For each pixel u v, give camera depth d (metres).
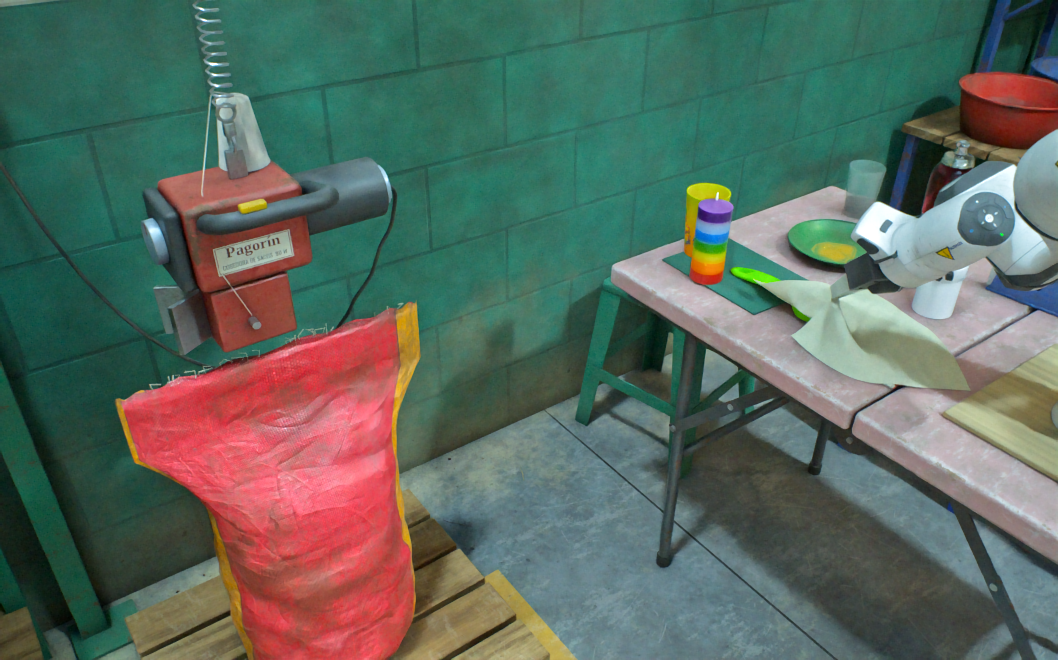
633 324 2.473
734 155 2.397
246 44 1.477
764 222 1.795
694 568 1.942
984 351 1.410
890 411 1.273
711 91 2.223
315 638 1.438
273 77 1.530
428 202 1.849
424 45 1.677
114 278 1.523
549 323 2.256
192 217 1.063
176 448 1.264
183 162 1.503
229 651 1.623
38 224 1.408
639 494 2.134
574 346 2.360
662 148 2.210
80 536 1.715
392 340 1.415
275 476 1.321
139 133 1.438
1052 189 0.872
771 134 2.453
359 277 1.831
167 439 1.249
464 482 2.157
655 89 2.101
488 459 2.229
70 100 1.354
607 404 2.432
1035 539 1.098
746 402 1.520
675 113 2.180
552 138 1.975
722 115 2.291
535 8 1.791
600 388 2.495
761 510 2.098
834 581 1.921
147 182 1.482
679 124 2.207
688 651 1.761
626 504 2.104
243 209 1.020
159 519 1.809
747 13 2.172
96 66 1.354
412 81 1.697
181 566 1.899
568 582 1.901
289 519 1.316
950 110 2.890
